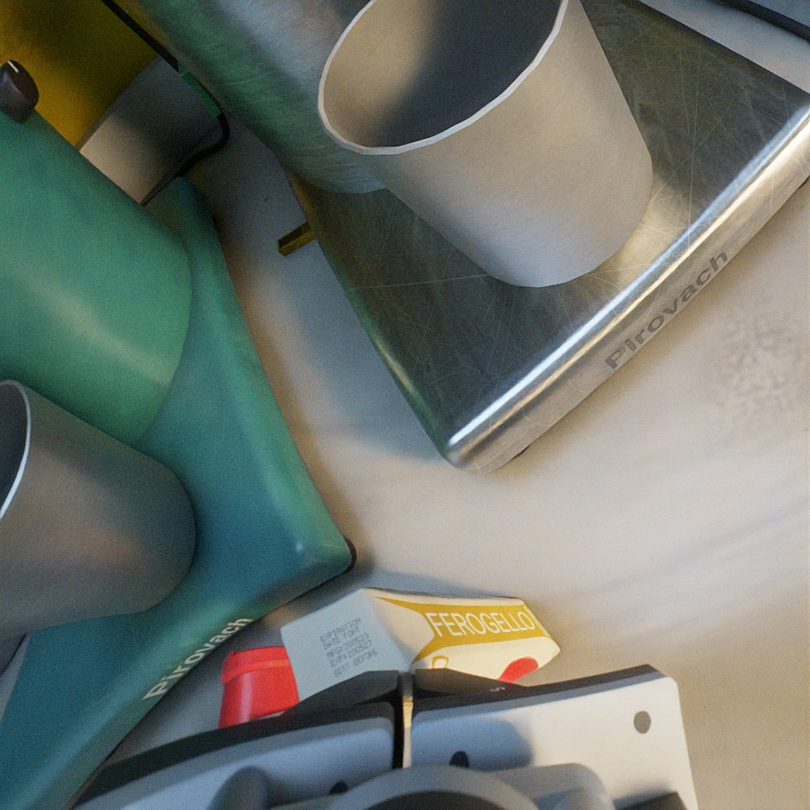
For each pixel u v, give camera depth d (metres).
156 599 0.212
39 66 0.457
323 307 0.366
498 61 0.287
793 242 0.270
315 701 0.095
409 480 0.273
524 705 0.069
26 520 0.169
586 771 0.057
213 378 0.304
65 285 0.268
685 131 0.278
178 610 0.212
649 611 0.188
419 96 0.277
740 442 0.225
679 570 0.197
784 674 0.152
